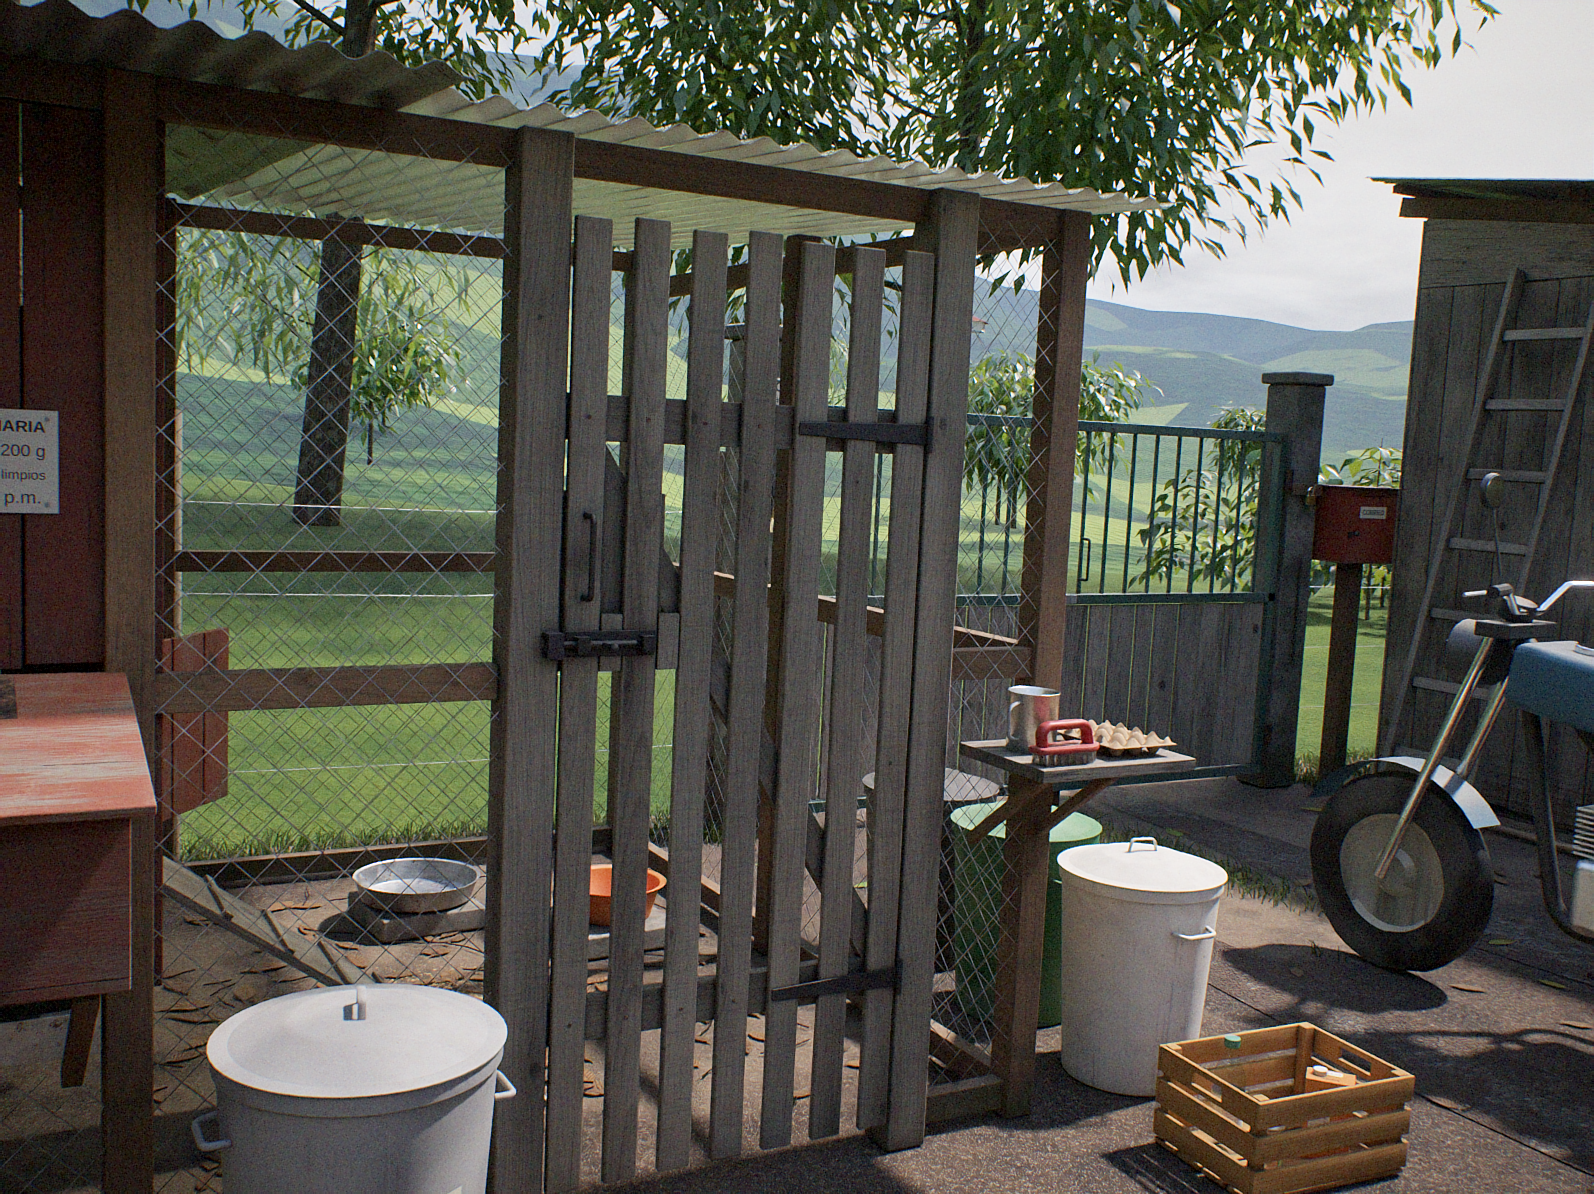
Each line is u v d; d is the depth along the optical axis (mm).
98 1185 2797
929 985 3069
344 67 2067
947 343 2908
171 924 4230
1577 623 6043
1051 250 3080
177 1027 3528
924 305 2871
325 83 2288
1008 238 3228
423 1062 2116
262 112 2310
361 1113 2032
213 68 2228
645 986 2788
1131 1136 3204
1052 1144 3149
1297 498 6527
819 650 5483
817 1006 2946
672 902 2761
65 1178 2816
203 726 3216
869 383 2833
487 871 2670
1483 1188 3048
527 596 2561
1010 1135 3181
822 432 2792
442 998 2347
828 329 2777
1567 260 6065
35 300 2196
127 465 2263
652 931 4189
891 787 2964
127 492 2268
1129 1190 2968
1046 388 3099
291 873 4652
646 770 2704
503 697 2583
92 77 2194
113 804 1957
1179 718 6373
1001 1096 3251
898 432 2872
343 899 4502
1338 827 4451
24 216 2177
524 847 2611
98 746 2083
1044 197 2918
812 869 2921
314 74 2136
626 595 2647
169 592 4374
